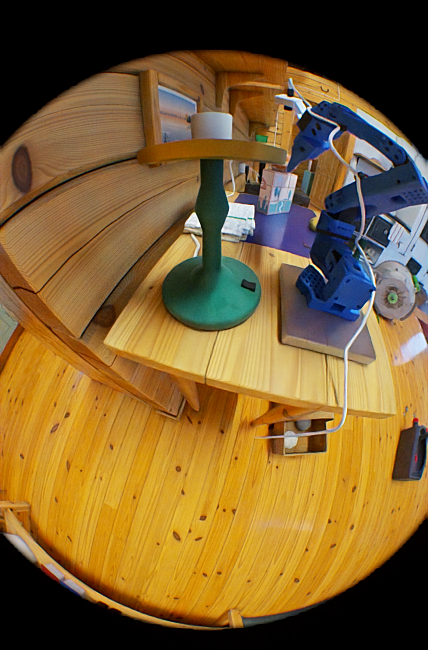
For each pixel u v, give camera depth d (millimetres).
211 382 186
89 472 626
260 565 368
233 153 63
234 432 775
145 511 553
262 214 426
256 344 195
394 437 615
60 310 141
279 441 663
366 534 298
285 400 171
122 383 373
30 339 1079
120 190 161
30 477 504
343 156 1044
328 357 183
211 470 679
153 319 216
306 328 184
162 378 509
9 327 928
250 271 238
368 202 93
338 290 153
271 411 535
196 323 194
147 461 694
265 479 642
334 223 149
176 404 733
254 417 810
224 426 792
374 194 76
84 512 488
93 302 189
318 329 183
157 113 110
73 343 217
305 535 436
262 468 673
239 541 470
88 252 156
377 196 76
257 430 774
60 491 521
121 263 221
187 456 715
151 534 483
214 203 128
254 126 762
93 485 589
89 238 150
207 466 690
